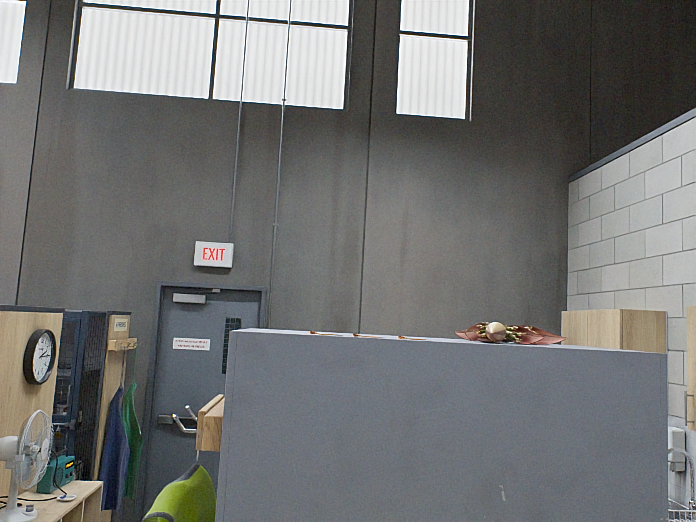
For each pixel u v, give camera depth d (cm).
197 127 509.0
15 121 498.1
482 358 120.2
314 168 512.8
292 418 116.2
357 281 505.0
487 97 531.5
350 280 504.6
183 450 485.4
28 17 508.4
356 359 118.3
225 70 527.5
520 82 535.4
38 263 487.0
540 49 540.3
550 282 517.5
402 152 520.2
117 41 523.1
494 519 117.0
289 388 116.8
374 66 526.8
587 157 532.5
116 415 416.1
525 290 515.0
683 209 362.4
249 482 114.3
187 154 505.9
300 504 114.6
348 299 502.7
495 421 119.1
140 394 481.9
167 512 131.2
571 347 133.6
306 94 531.2
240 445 114.9
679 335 358.8
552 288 517.0
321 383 117.3
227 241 500.4
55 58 506.3
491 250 516.6
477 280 512.8
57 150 498.1
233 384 116.1
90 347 481.4
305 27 534.1
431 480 116.9
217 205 503.1
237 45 530.1
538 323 512.7
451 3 550.4
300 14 537.7
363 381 118.0
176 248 496.6
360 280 505.3
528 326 142.1
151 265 493.6
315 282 502.2
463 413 118.8
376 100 523.5
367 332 500.9
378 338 119.4
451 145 524.2
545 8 545.0
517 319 511.7
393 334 502.4
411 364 119.0
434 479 116.9
